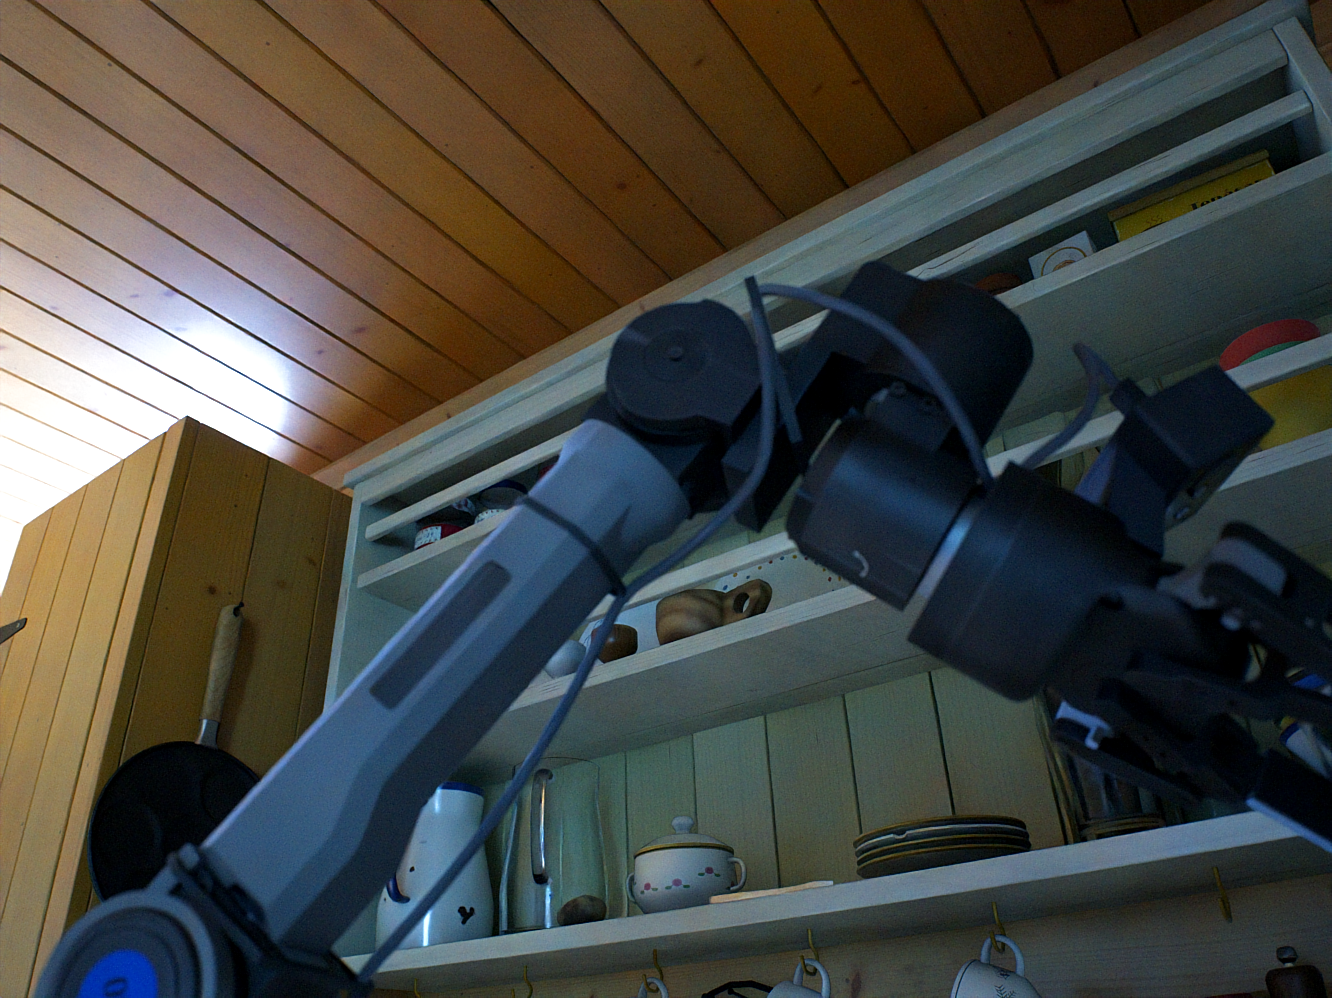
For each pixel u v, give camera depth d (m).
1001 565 0.320
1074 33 1.119
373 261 1.387
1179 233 0.806
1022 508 0.326
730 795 1.068
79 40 1.072
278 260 1.375
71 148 1.194
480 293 1.451
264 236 1.337
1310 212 0.786
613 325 1.499
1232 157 0.938
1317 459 0.675
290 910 0.309
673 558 0.373
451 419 1.282
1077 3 1.086
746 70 1.150
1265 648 0.319
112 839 0.977
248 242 1.344
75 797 1.026
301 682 1.265
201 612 1.180
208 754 1.107
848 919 0.788
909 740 0.974
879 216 0.992
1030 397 0.993
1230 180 0.852
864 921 0.802
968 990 0.696
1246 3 1.069
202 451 1.256
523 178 1.273
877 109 1.203
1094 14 1.098
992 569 0.321
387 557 1.361
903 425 0.356
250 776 1.139
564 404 1.181
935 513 0.335
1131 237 0.832
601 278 1.435
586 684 0.991
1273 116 0.799
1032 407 1.007
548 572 0.353
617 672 0.974
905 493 0.339
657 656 0.952
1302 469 0.686
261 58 1.106
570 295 1.463
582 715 1.061
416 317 1.490
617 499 0.364
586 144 1.231
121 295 1.418
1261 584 0.280
